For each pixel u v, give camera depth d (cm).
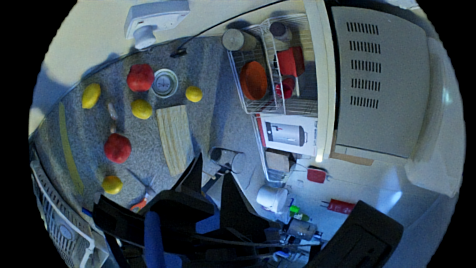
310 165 113.9
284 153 91.2
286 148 81.0
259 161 95.6
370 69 18.5
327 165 102.5
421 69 7.9
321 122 35.5
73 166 14.3
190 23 26.3
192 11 19.7
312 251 6.7
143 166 34.9
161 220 5.1
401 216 65.0
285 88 60.2
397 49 10.9
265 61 82.6
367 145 28.1
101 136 22.7
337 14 15.5
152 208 5.1
